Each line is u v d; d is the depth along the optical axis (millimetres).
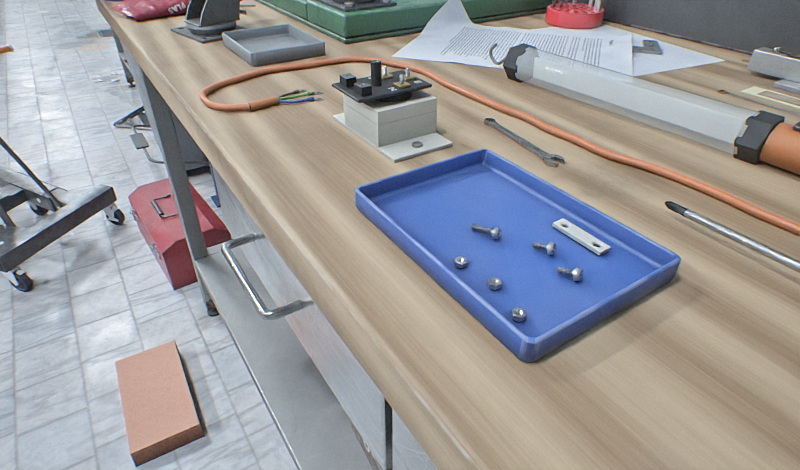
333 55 667
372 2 739
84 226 1910
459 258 297
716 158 423
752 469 198
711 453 204
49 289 1616
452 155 425
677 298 280
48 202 1814
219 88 556
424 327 261
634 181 390
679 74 610
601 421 216
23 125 2689
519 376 235
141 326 1484
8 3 5310
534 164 412
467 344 251
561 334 241
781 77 579
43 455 1150
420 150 423
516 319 259
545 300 274
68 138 2558
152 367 1297
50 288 1620
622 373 237
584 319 248
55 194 1817
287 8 843
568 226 328
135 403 1208
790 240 326
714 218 347
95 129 2652
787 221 333
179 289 1620
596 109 514
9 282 1642
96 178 2218
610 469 198
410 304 275
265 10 895
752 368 240
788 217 349
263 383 1053
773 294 283
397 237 311
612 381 233
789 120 493
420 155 425
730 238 313
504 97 541
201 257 1400
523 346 235
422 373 236
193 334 1460
